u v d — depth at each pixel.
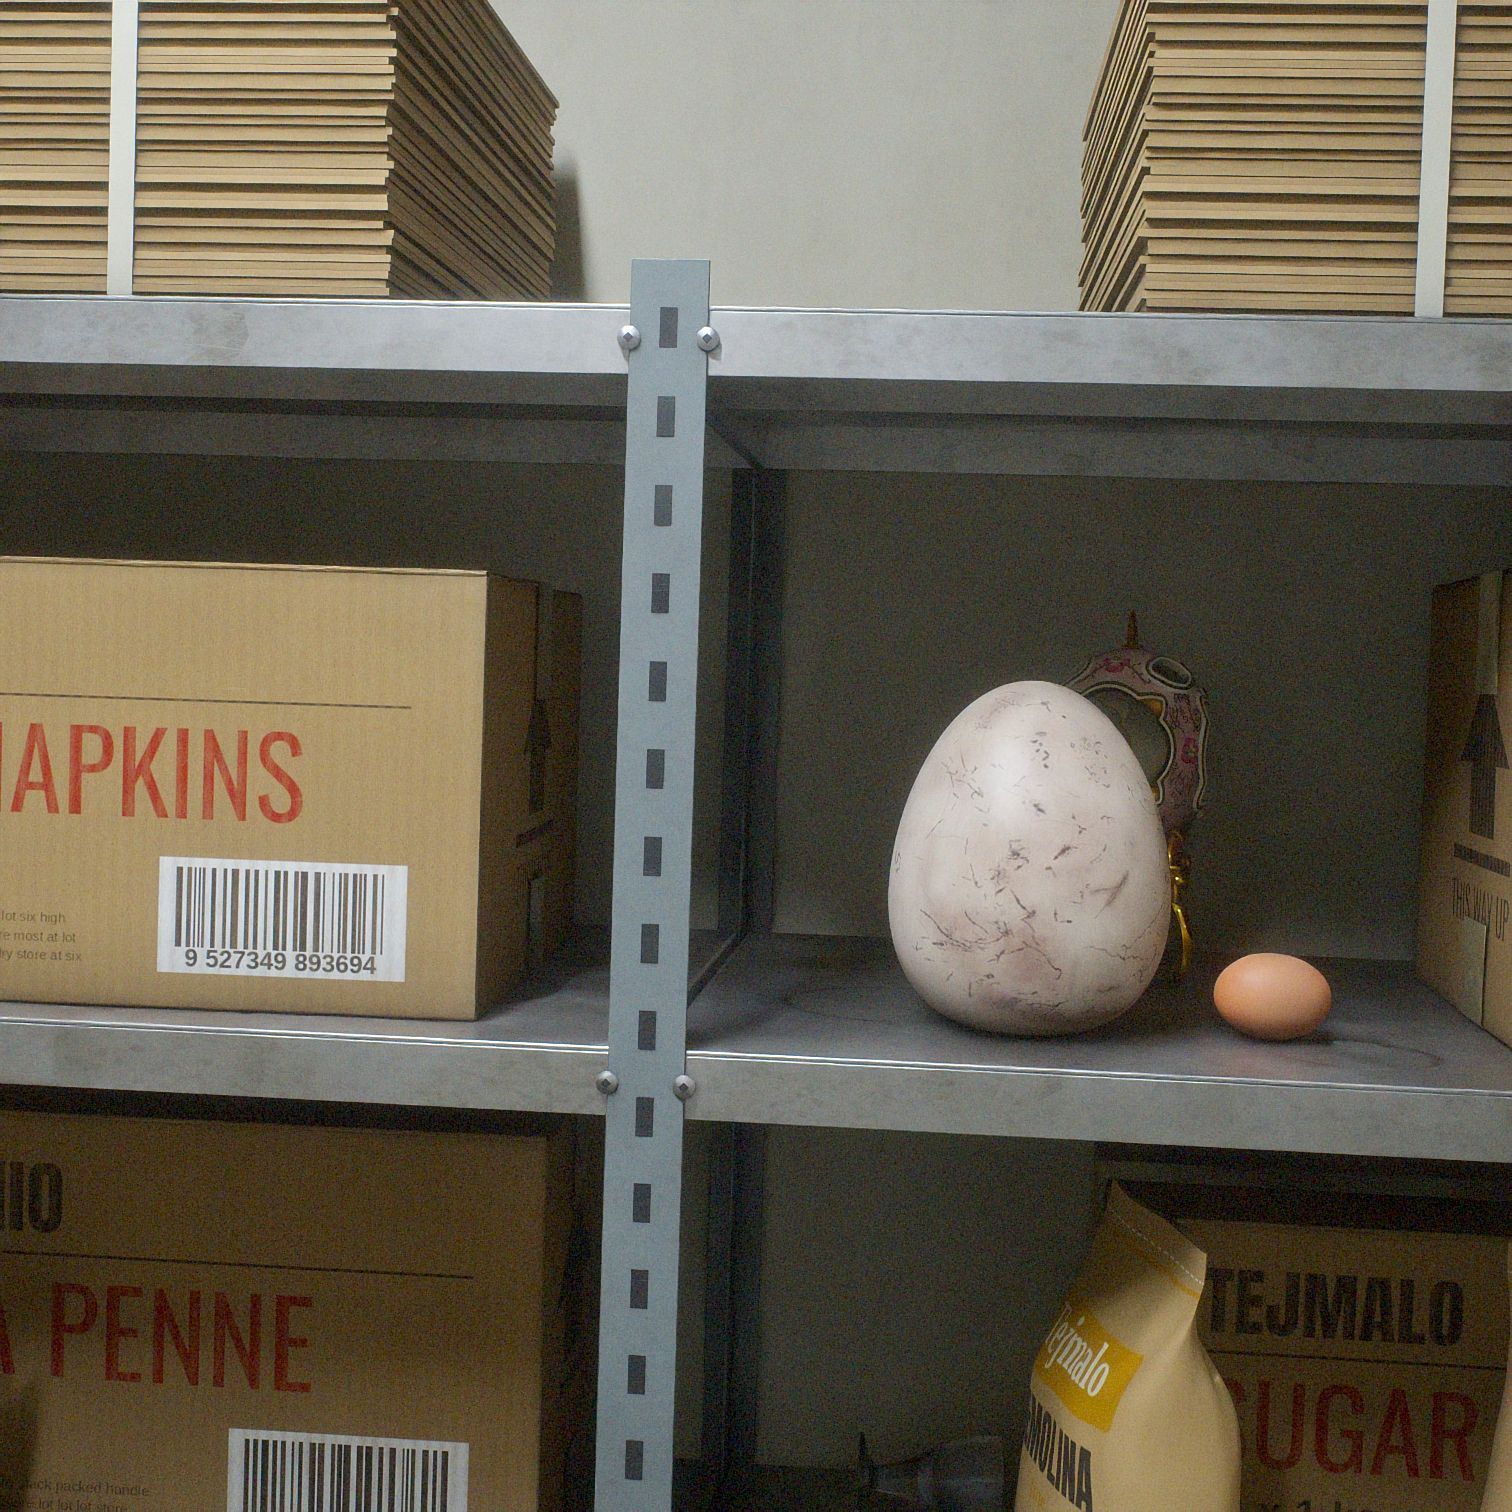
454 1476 1.200
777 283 1.411
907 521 1.408
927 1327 1.427
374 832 1.024
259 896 1.029
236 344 0.978
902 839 1.041
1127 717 1.311
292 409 1.400
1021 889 0.989
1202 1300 1.173
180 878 1.031
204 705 1.027
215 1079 0.992
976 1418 1.426
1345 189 0.943
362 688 1.022
